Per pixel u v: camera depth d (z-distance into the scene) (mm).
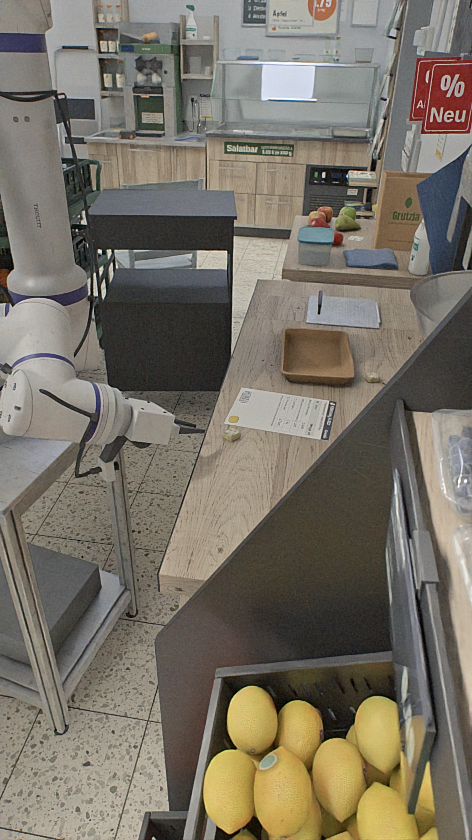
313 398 1238
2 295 2464
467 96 881
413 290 762
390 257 2045
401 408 534
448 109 894
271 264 4720
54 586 1612
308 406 1210
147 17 5191
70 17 5287
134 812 1366
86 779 1425
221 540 884
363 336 1504
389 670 668
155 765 1455
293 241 2273
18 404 820
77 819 1352
